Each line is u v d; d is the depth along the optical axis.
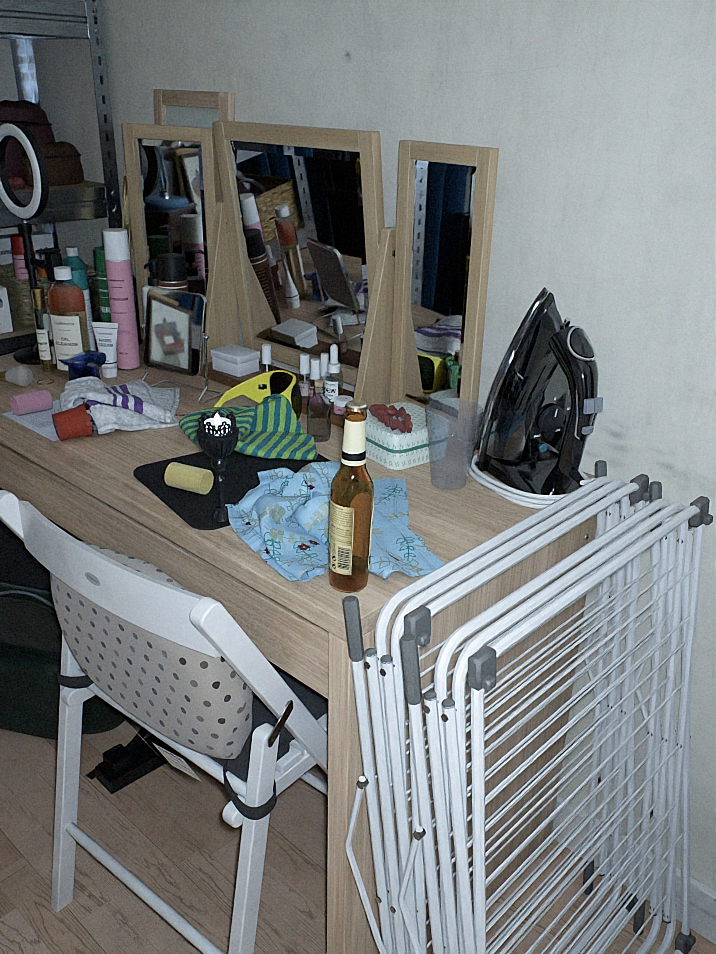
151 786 1.763
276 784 1.192
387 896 1.064
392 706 0.940
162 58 1.809
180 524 1.174
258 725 1.231
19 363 1.814
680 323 1.211
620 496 1.186
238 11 1.621
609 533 1.092
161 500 1.238
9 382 1.701
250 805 1.133
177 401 1.606
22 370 1.656
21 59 2.156
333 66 1.503
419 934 1.054
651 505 1.167
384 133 1.469
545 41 1.229
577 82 1.214
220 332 1.774
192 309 1.572
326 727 1.263
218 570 1.152
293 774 1.218
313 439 1.421
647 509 1.157
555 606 0.927
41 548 1.182
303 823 1.682
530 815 1.533
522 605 0.931
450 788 0.892
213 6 1.662
